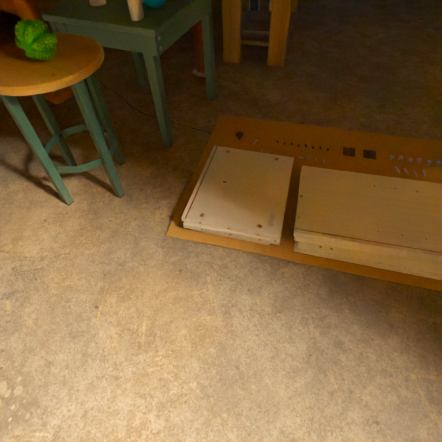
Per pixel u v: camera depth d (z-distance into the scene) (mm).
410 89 1524
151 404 722
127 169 1228
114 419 706
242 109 1463
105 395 737
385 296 867
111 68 1759
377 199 1005
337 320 830
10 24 2223
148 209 1095
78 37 915
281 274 920
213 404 718
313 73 1652
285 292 884
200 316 849
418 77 1592
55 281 930
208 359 779
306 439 672
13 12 1376
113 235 1029
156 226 1047
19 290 915
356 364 761
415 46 1809
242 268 937
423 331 805
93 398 734
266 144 1287
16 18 2293
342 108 1442
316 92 1535
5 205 1129
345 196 1018
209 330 824
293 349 787
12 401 735
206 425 693
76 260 973
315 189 1042
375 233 923
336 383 737
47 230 1051
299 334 810
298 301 866
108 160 1009
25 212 1105
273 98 1513
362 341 794
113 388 746
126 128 1398
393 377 741
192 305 869
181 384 746
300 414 700
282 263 943
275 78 1632
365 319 829
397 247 890
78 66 801
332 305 856
